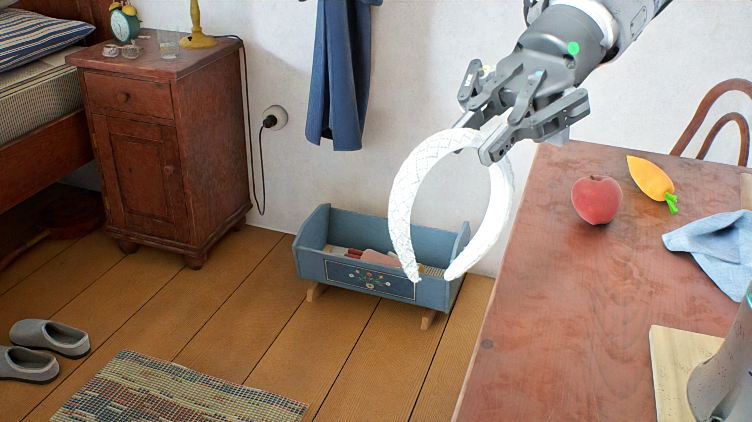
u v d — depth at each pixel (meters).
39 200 2.639
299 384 1.777
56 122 2.017
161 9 2.196
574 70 0.581
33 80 1.953
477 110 0.593
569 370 0.636
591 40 0.586
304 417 1.674
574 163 1.063
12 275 2.178
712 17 1.643
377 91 2.067
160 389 1.735
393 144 2.137
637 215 0.915
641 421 0.580
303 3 2.011
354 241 2.211
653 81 1.767
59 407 1.674
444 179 2.133
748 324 0.517
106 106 1.994
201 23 2.169
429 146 0.545
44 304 2.047
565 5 0.598
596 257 0.817
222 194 2.242
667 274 0.787
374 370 1.833
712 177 1.032
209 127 2.079
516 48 0.626
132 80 1.911
